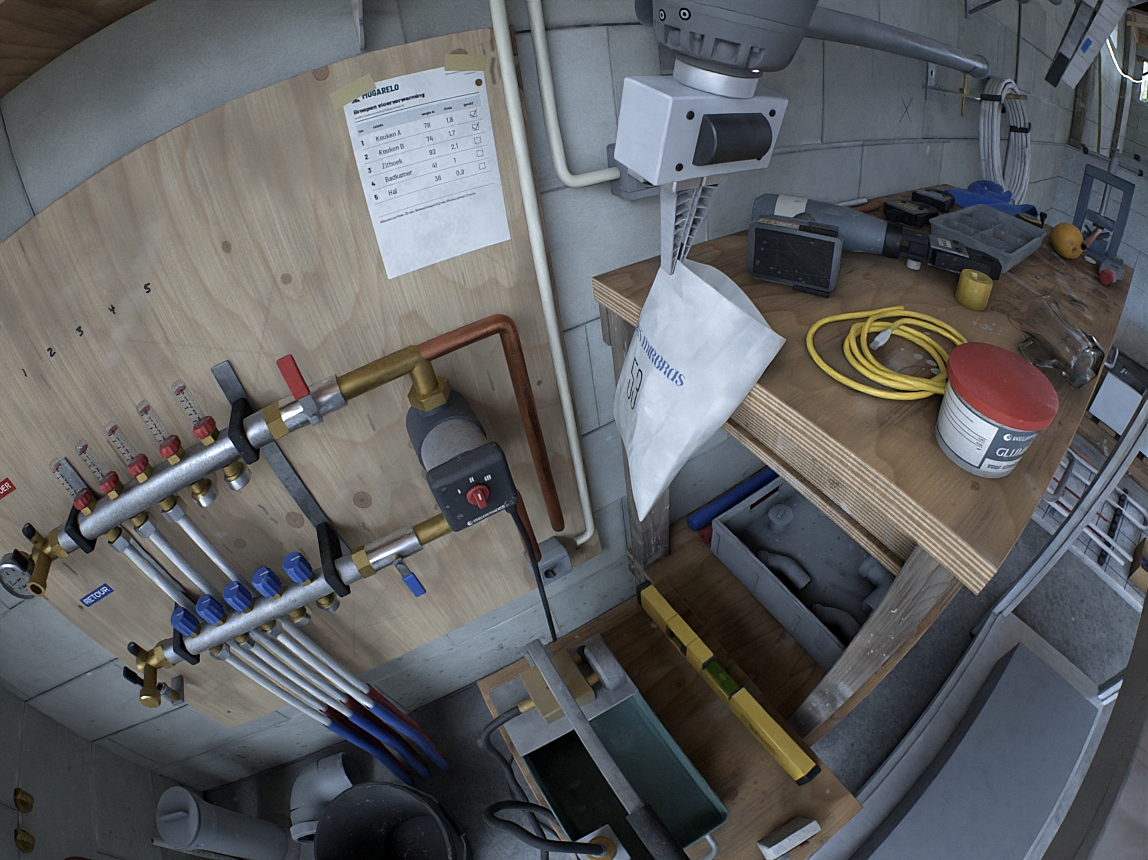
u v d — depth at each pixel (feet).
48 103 0.627
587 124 1.739
